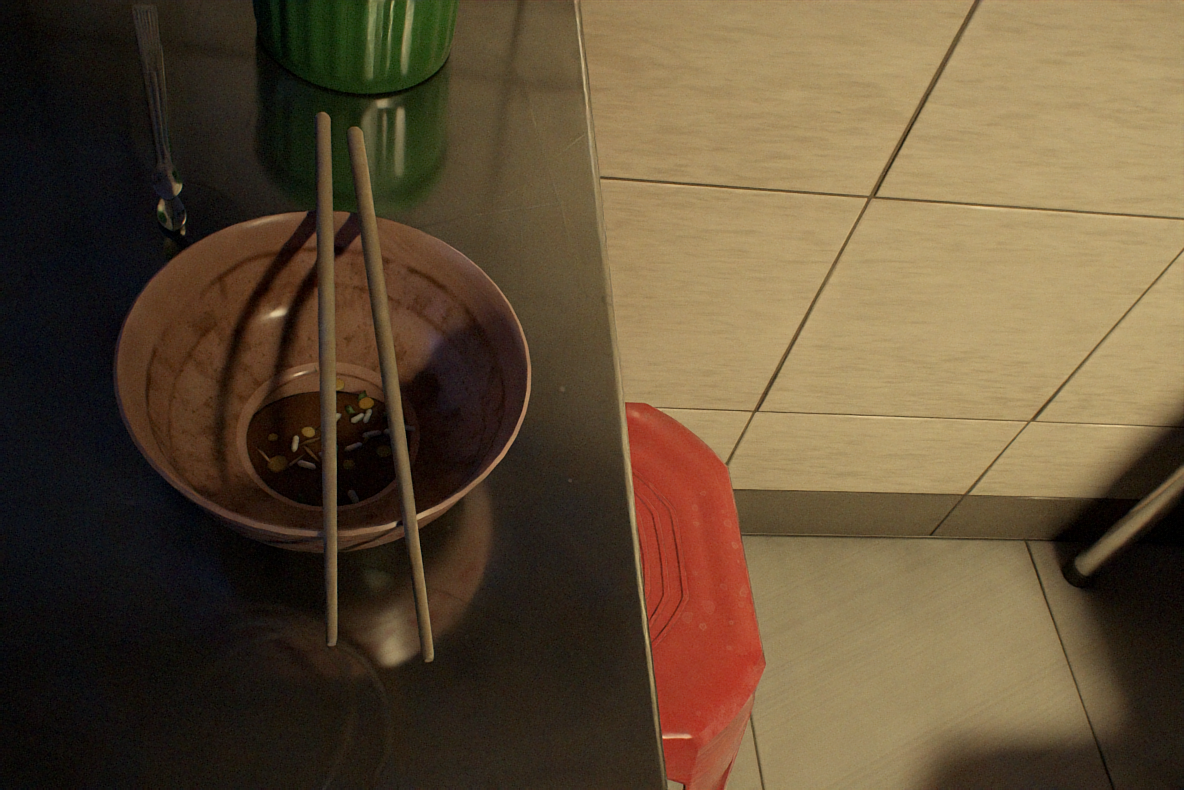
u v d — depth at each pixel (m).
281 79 0.602
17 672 0.406
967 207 0.948
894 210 0.943
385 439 0.477
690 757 0.770
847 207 0.935
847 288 1.020
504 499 0.480
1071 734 1.310
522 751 0.421
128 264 0.516
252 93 0.593
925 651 1.338
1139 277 1.042
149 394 0.429
